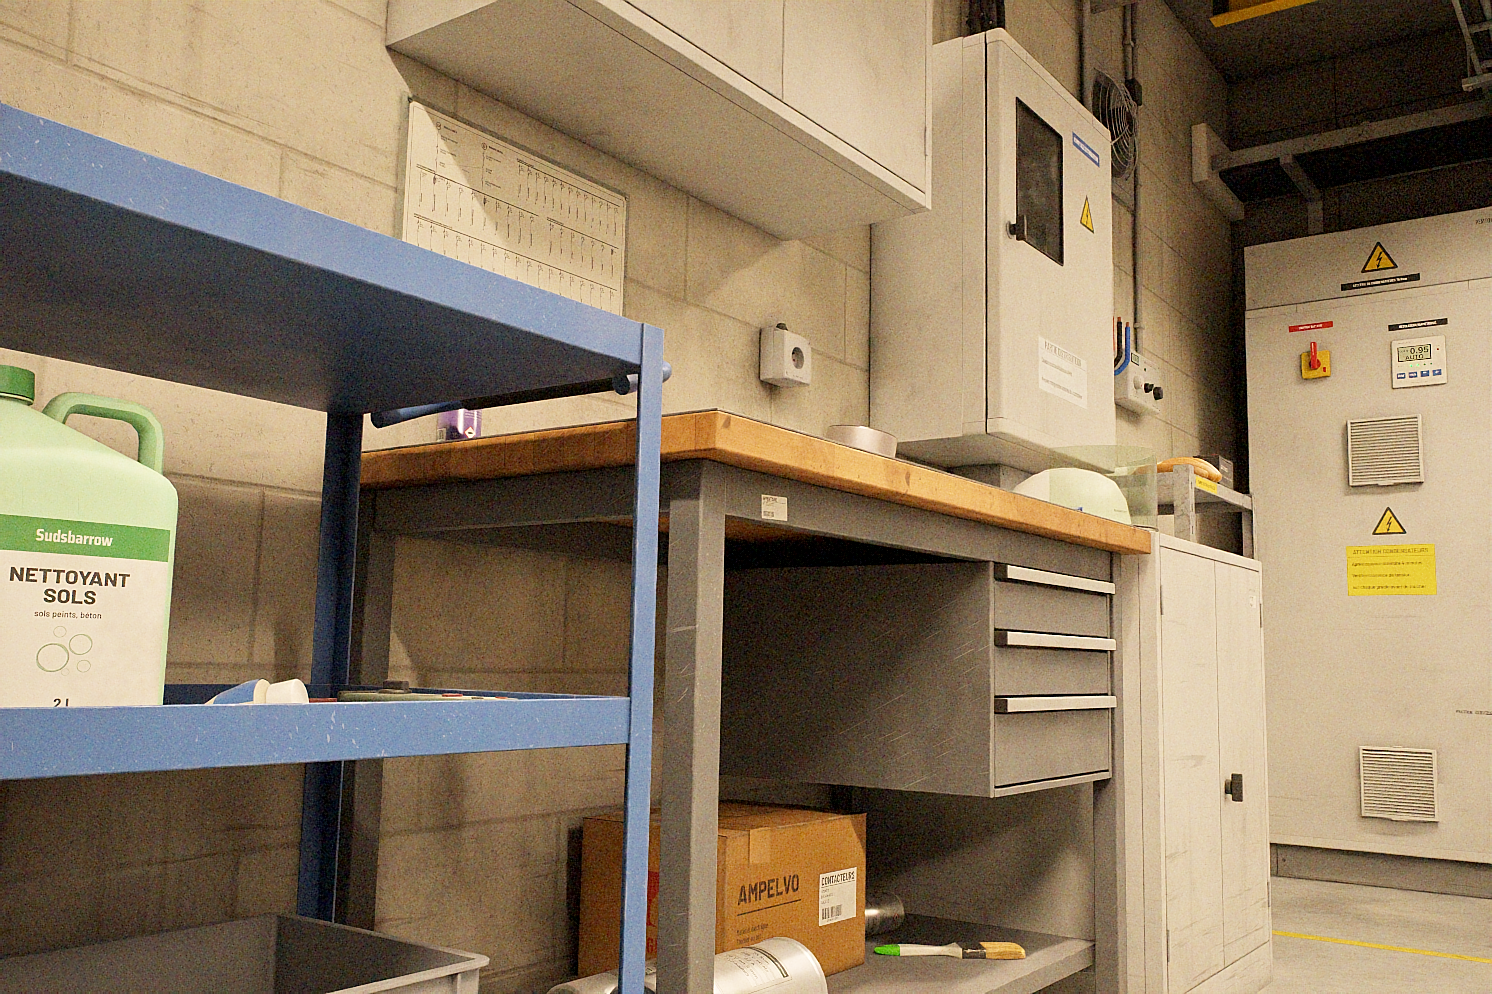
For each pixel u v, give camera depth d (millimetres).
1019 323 2484
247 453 1441
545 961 1769
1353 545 3901
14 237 820
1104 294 2875
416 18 1596
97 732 733
